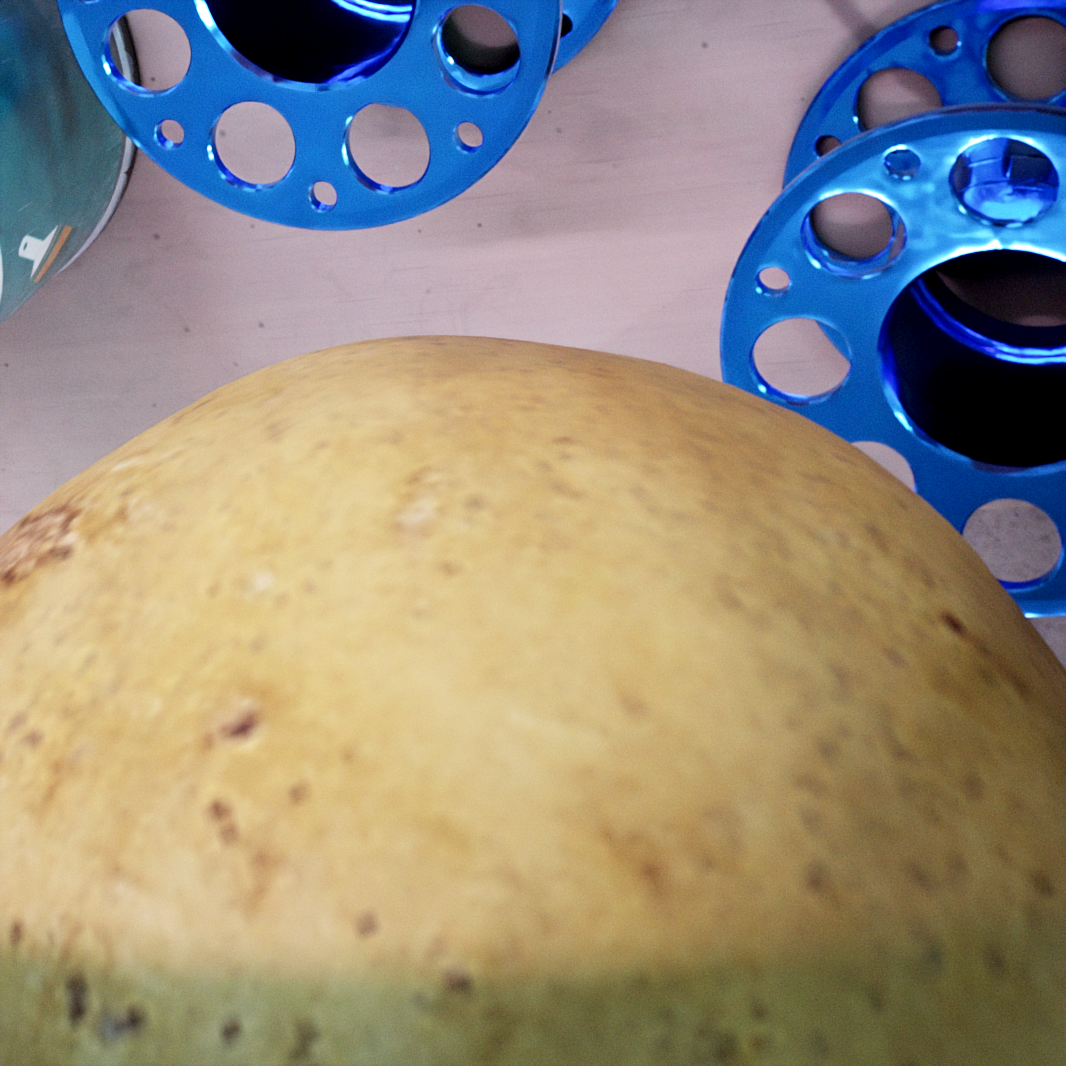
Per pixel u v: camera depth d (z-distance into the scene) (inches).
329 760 3.07
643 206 16.85
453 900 2.92
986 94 15.28
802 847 2.98
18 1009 3.16
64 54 17.05
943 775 3.14
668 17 16.19
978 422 14.70
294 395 3.70
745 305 14.14
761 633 3.18
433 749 3.05
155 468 3.68
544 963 2.87
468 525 3.30
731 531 3.33
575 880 2.92
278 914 2.98
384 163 17.55
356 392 3.64
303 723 3.13
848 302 13.98
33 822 3.25
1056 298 15.90
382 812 3.01
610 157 16.80
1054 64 15.26
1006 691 3.35
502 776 3.02
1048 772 3.26
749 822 2.98
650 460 3.43
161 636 3.36
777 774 3.04
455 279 17.71
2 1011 3.19
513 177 17.17
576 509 3.32
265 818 3.06
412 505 3.35
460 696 3.10
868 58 15.60
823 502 3.50
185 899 3.04
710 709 3.08
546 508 3.32
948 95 15.40
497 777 3.02
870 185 13.55
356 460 3.47
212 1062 2.93
